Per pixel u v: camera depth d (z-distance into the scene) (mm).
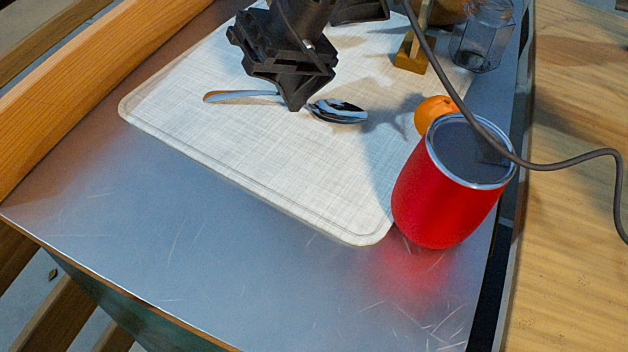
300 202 428
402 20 649
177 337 544
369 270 388
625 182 443
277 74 410
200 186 443
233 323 354
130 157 466
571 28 658
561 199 426
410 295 373
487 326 955
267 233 410
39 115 436
